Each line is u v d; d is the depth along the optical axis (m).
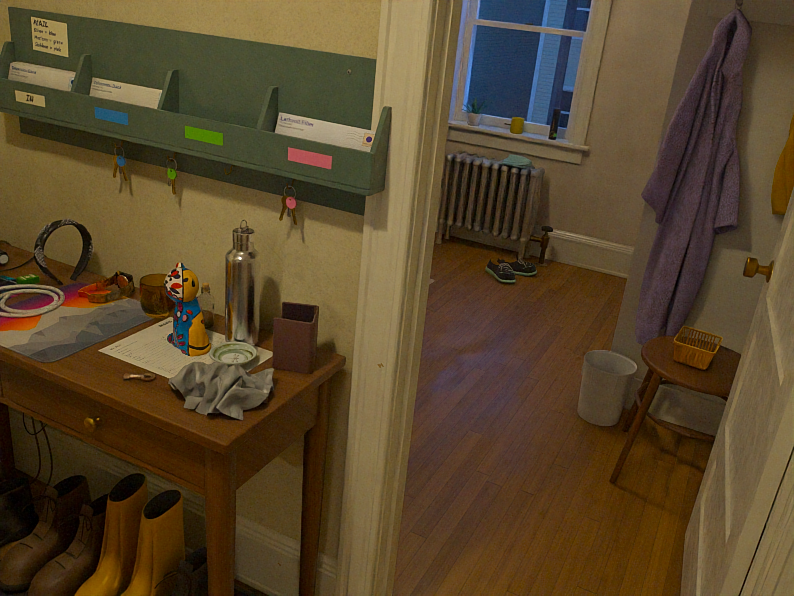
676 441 2.884
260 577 1.961
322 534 1.825
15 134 1.875
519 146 4.667
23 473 2.319
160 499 1.843
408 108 1.347
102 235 1.845
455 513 2.352
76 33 1.658
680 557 2.260
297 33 1.418
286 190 1.531
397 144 1.377
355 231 1.500
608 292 4.352
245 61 1.477
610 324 3.907
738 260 2.711
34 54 1.739
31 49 1.738
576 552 2.237
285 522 1.872
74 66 1.692
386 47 1.326
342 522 1.751
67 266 1.879
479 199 4.652
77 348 1.487
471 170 4.697
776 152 2.544
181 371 1.330
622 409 2.955
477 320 3.783
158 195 1.716
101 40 1.631
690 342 2.580
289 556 1.876
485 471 2.578
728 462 1.893
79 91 1.655
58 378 1.392
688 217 2.576
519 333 3.685
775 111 2.506
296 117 1.459
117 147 1.711
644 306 2.816
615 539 2.309
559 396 3.128
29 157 1.878
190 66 1.543
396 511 1.753
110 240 1.838
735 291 2.751
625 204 4.498
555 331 3.752
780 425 1.349
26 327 1.548
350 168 1.368
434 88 1.353
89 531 1.901
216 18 1.490
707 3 2.497
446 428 2.810
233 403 1.316
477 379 3.196
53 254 1.955
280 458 1.807
